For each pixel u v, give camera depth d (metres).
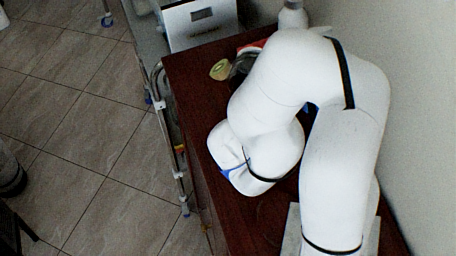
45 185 2.280
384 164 0.830
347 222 0.445
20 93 2.693
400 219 0.804
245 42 1.177
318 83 0.459
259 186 0.627
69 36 2.857
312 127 0.469
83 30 2.852
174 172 1.760
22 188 2.286
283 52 0.469
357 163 0.407
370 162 0.413
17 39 2.993
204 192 1.269
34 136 2.477
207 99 1.109
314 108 0.514
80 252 2.027
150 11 1.658
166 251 1.917
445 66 0.533
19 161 2.411
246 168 0.653
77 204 2.169
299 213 0.873
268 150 0.567
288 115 0.531
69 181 2.253
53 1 3.122
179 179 1.792
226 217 0.930
